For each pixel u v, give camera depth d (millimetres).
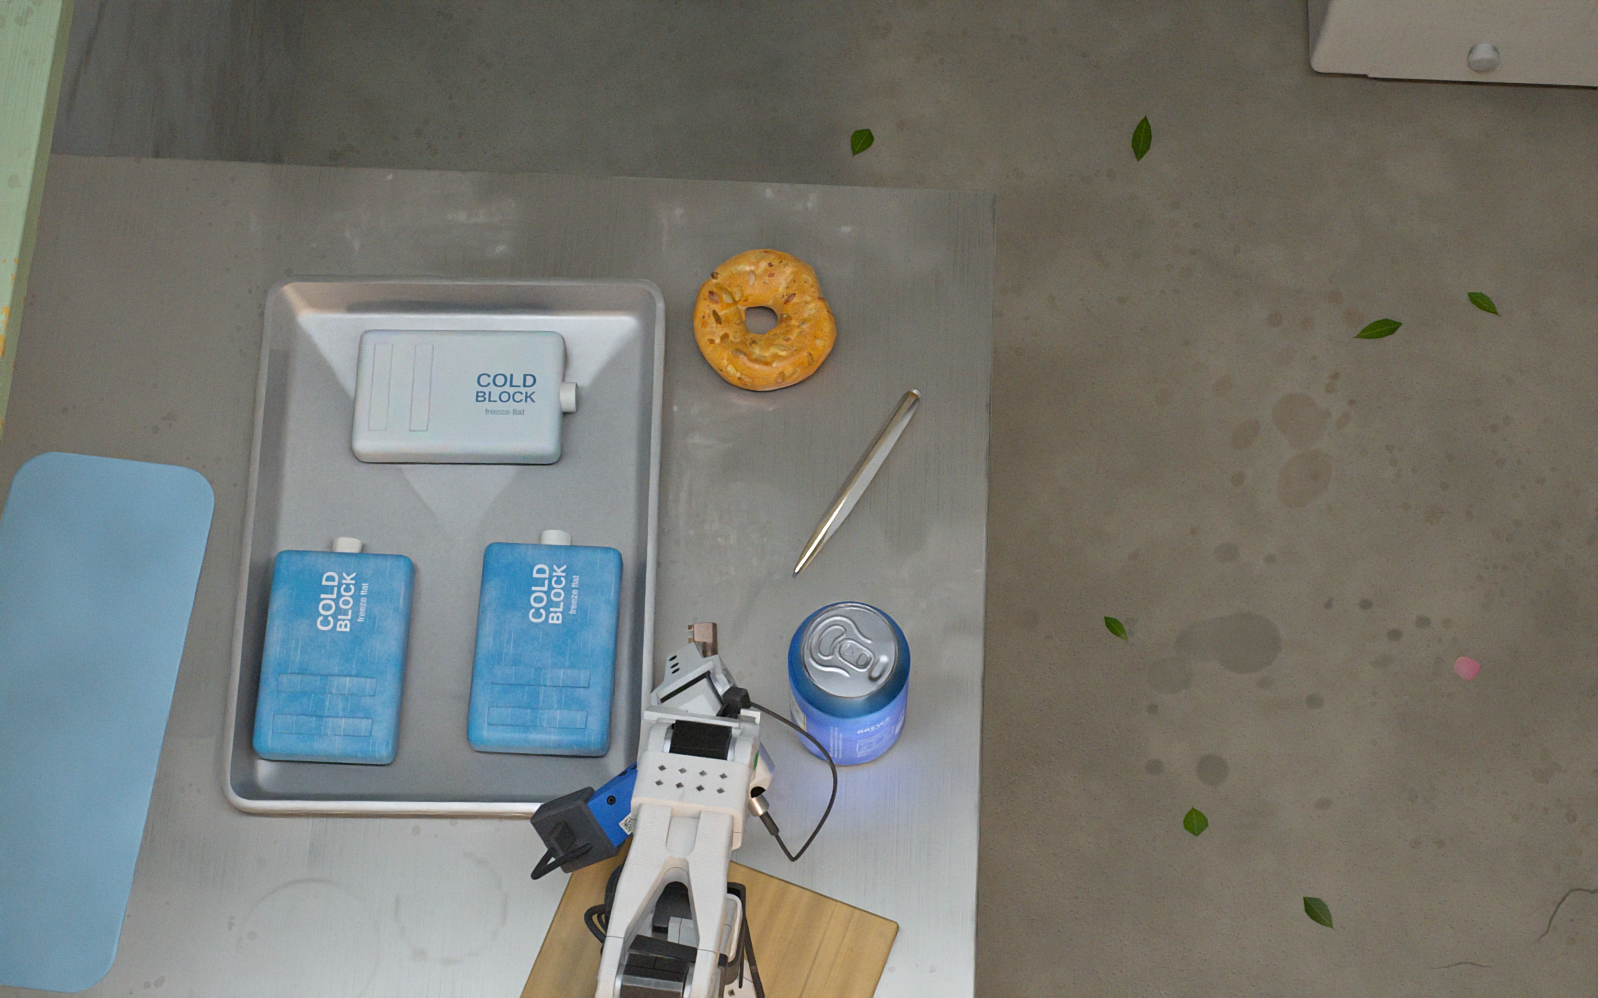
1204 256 2621
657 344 1574
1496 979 2368
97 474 1570
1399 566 2506
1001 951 2376
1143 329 2593
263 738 1485
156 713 1518
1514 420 2559
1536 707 2457
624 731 1515
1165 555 2510
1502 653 2476
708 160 2658
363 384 1562
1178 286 2609
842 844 1494
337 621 1509
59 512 1561
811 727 1454
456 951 1472
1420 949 2377
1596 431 2555
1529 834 2415
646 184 1641
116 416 1585
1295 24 2714
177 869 1488
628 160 2657
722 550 1556
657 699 1407
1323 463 2543
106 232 1629
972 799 1503
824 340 1578
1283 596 2495
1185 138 2667
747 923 1402
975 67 2696
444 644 1534
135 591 1544
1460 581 2501
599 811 1352
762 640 1536
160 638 1534
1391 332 2588
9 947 1470
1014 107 2680
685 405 1589
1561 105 2681
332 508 1563
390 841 1494
